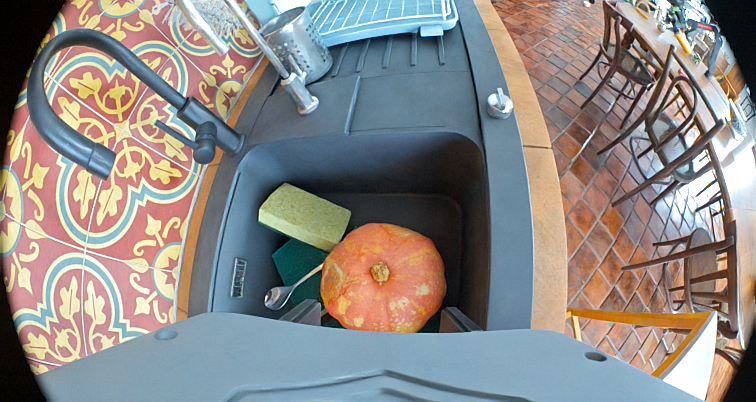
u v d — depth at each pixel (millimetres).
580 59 1206
